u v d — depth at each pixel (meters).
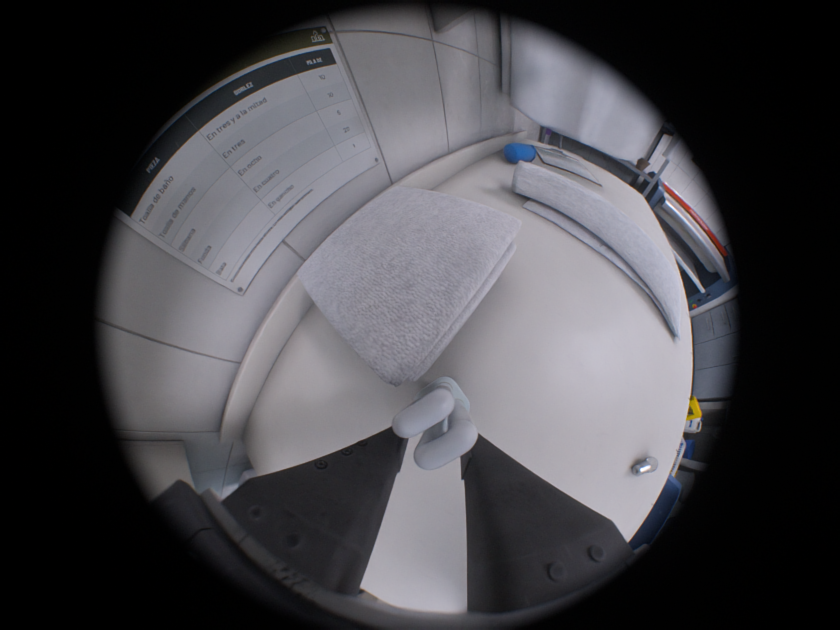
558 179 0.131
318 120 0.073
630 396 0.081
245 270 0.122
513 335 0.145
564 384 0.116
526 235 0.182
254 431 0.165
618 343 0.107
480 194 0.230
